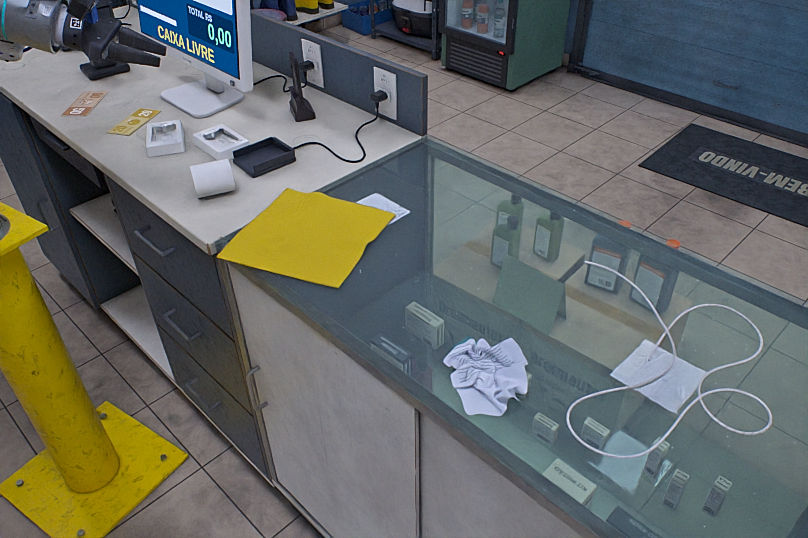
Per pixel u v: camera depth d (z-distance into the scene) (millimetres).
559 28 4000
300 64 1750
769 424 915
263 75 1906
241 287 1300
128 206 1581
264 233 1295
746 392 960
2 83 1899
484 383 979
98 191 2178
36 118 1764
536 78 4125
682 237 2810
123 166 1514
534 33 3837
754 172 3195
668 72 3752
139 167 1509
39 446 2041
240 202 1387
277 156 1475
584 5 3913
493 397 944
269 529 1812
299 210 1354
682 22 3574
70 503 1872
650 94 3884
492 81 3991
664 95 3825
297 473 1596
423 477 1130
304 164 1505
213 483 1927
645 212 2961
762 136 3486
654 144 3442
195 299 1535
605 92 3946
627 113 3725
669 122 3630
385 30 4619
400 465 1141
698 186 3108
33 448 2035
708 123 3612
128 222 1642
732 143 3421
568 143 3469
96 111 1742
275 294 1183
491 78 3982
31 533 1817
